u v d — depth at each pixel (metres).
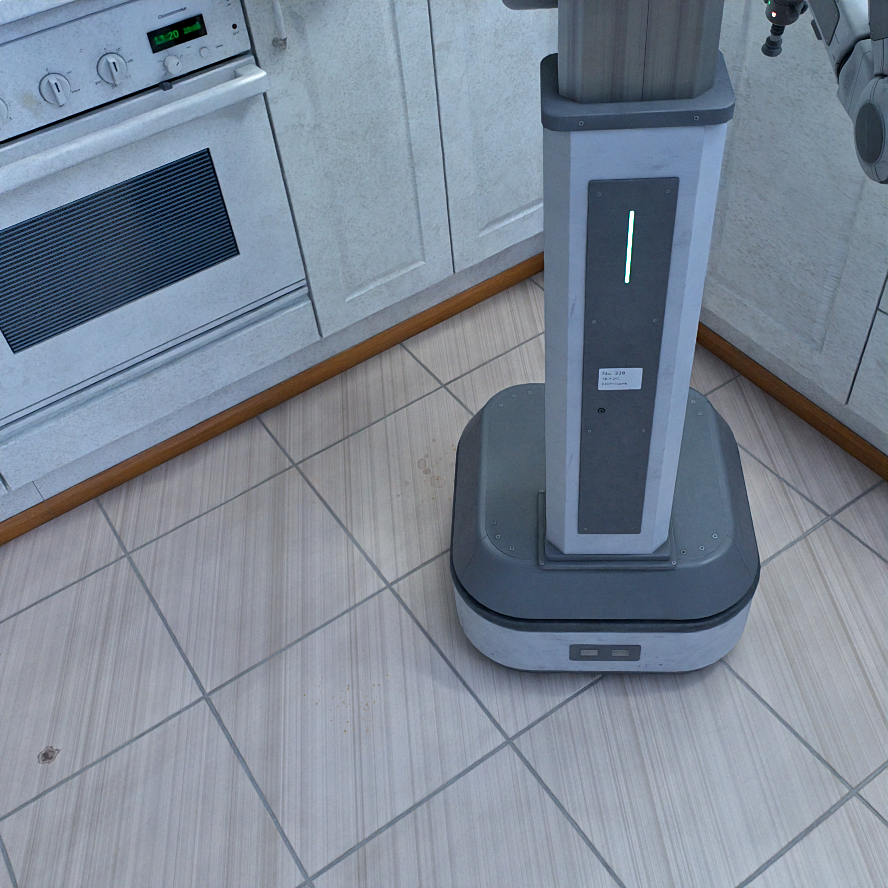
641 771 1.372
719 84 0.835
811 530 1.626
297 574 1.651
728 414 1.815
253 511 1.753
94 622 1.619
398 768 1.405
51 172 1.285
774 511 1.657
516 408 1.508
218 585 1.649
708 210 0.904
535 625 1.335
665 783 1.358
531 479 1.409
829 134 1.364
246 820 1.372
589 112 0.822
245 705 1.493
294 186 1.579
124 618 1.620
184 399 1.711
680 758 1.380
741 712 1.419
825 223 1.446
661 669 1.403
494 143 1.768
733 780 1.353
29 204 1.347
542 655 1.393
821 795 1.329
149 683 1.533
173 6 1.301
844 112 1.325
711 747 1.387
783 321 1.628
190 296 1.588
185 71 1.363
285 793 1.394
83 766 1.447
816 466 1.715
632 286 0.953
